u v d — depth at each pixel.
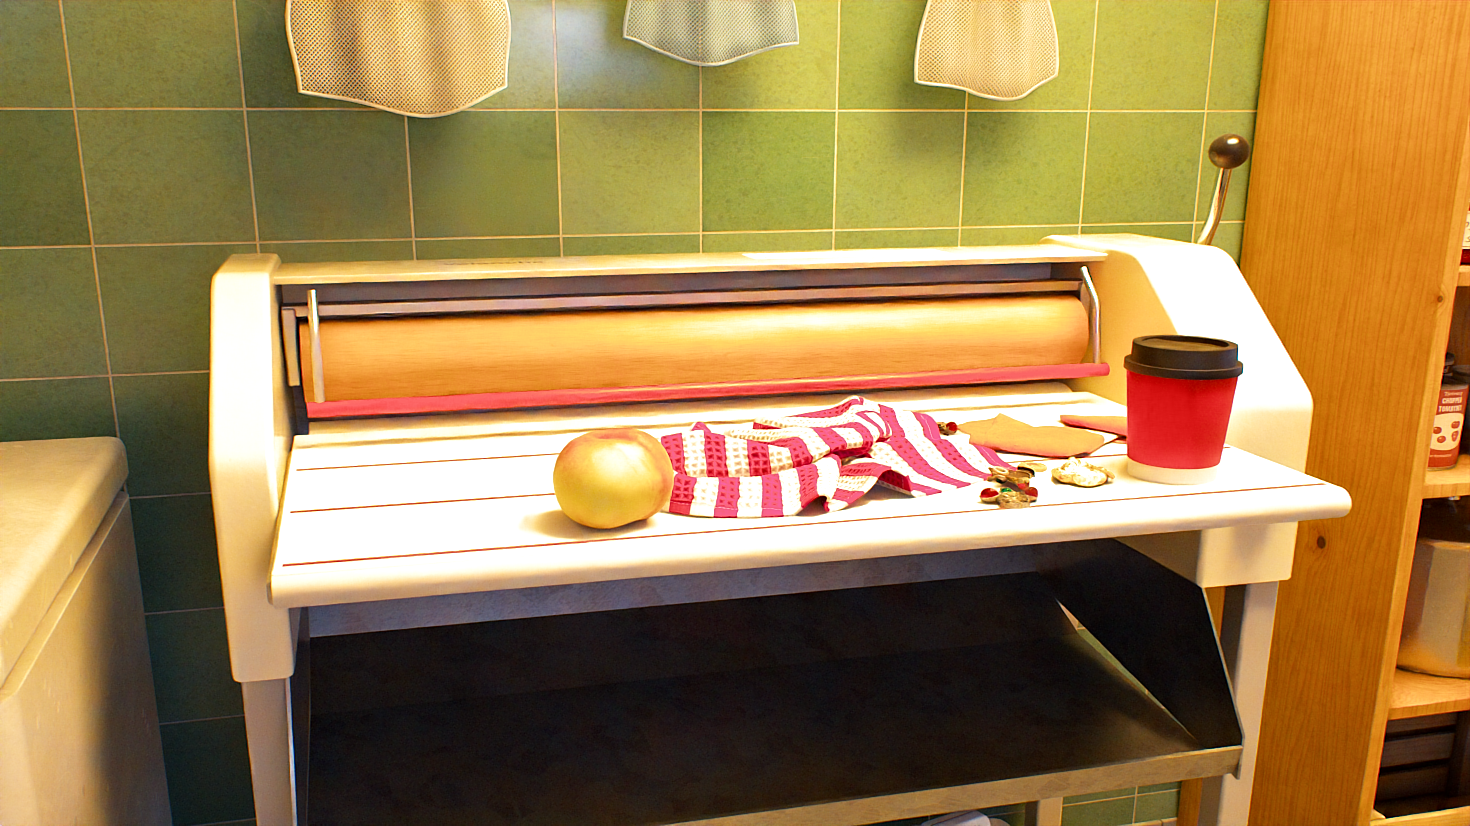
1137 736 1.251
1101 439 1.138
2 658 0.822
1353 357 1.449
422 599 1.369
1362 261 1.426
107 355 1.337
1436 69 1.310
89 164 1.285
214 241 1.333
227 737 1.479
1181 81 1.550
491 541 0.892
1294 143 1.515
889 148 1.483
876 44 1.447
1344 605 1.492
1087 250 1.363
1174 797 1.848
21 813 0.856
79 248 1.303
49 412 1.338
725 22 1.345
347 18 1.253
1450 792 1.907
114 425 1.357
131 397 1.354
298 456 1.111
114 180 1.294
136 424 1.363
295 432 1.283
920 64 1.417
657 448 0.909
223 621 1.442
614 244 1.435
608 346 1.221
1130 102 1.541
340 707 1.261
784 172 1.461
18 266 1.294
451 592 0.856
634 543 0.887
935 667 1.367
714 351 1.246
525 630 1.370
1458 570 1.518
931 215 1.518
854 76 1.450
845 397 1.332
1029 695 1.318
